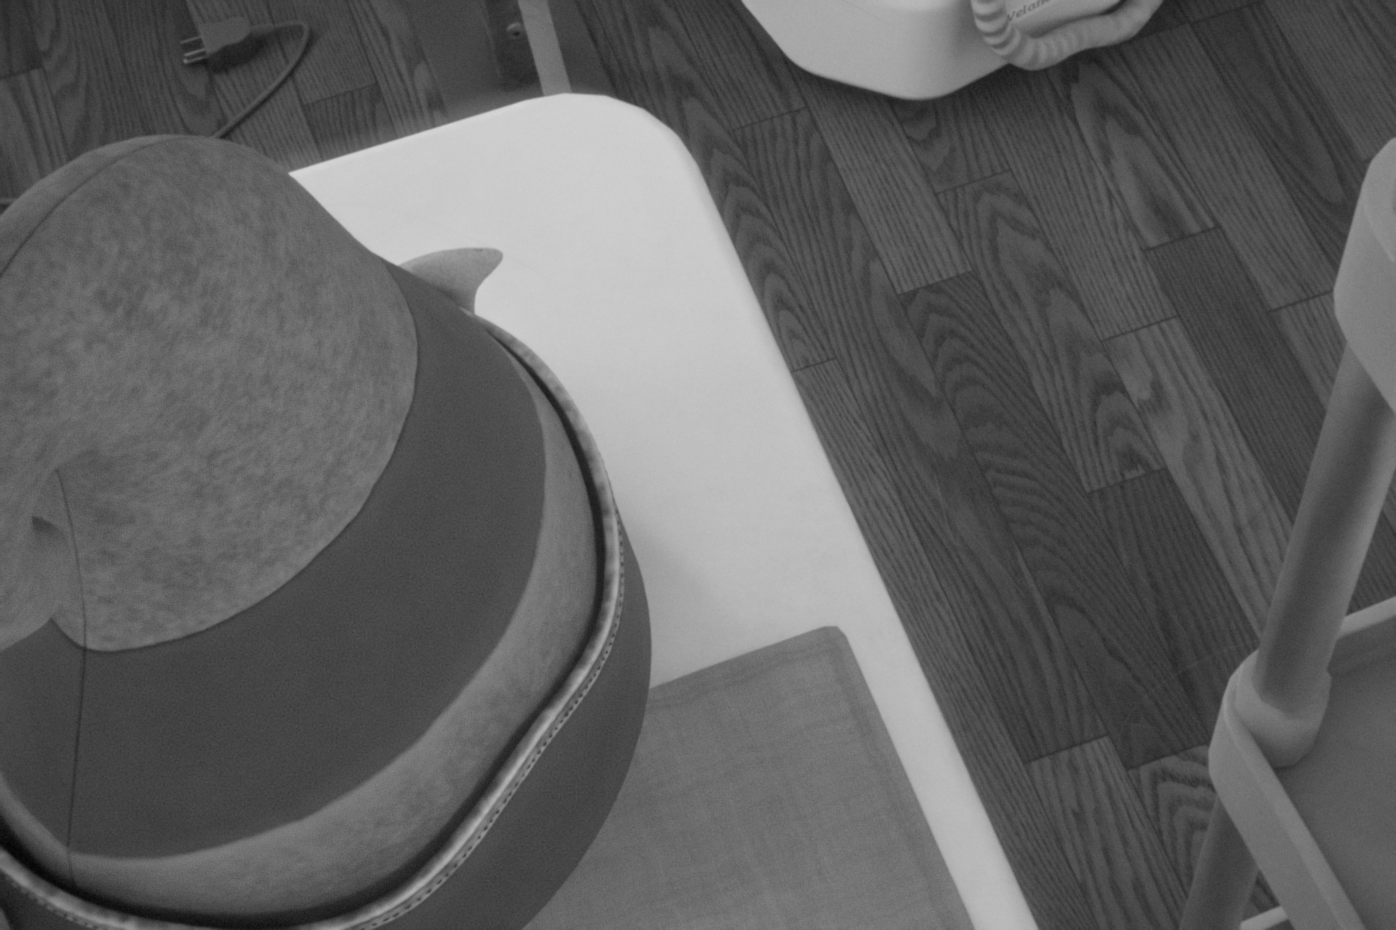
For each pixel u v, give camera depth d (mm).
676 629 861
